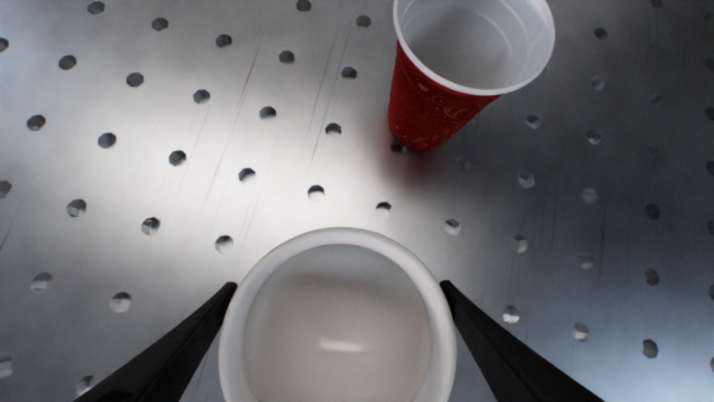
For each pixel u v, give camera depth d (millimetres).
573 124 289
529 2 185
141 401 81
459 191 267
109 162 250
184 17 283
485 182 270
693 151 293
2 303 223
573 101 294
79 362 219
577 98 295
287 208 253
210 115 265
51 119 254
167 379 92
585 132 288
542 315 250
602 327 251
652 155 297
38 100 256
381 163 267
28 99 256
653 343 254
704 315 260
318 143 267
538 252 261
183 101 266
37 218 237
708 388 247
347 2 299
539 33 183
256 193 254
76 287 229
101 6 285
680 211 278
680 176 286
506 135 282
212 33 281
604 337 250
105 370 219
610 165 283
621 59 309
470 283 251
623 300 257
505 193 270
